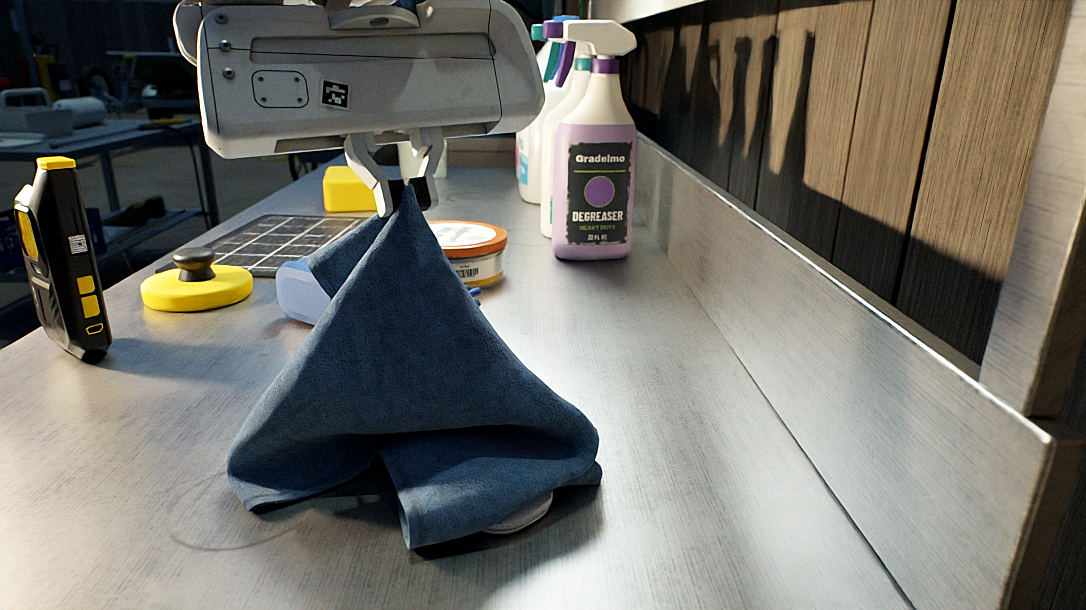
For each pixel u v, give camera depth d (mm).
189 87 9262
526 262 866
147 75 8438
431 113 414
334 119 389
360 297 401
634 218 1109
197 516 387
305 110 383
